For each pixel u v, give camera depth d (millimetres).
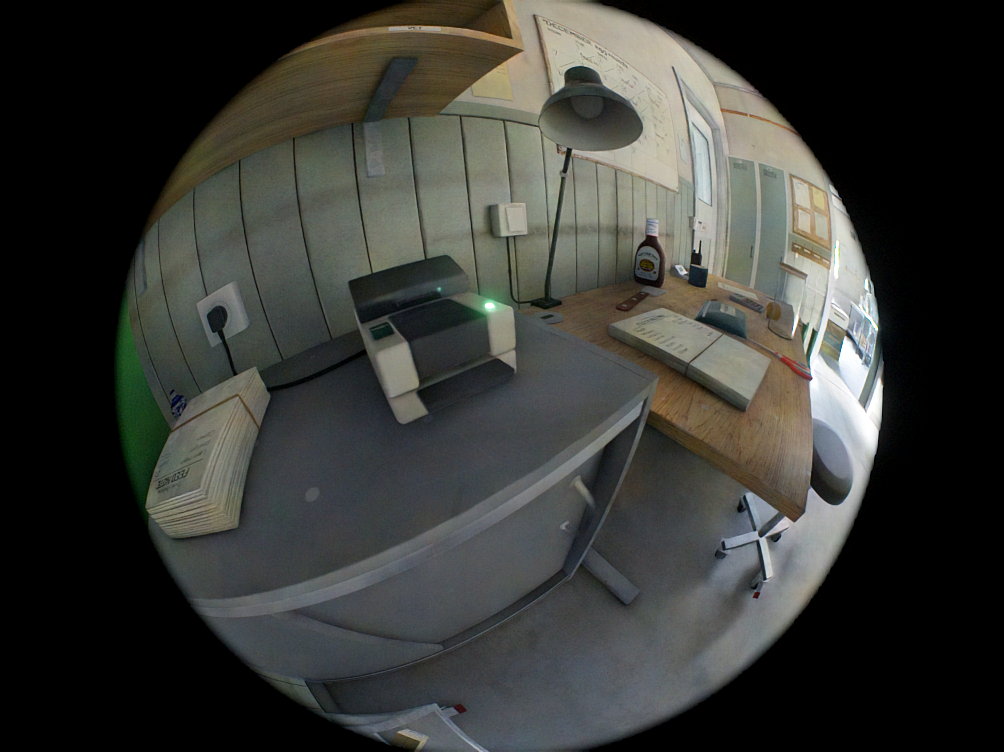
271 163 221
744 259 1491
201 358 269
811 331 1253
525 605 573
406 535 137
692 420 280
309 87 108
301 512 144
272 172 232
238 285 282
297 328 384
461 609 373
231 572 81
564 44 297
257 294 314
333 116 211
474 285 560
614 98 151
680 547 679
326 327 419
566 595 637
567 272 696
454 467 183
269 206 261
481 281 566
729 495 783
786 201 838
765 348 396
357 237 383
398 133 322
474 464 184
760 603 321
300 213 304
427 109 290
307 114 169
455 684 383
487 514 175
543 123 236
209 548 88
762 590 363
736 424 256
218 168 140
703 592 497
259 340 344
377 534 137
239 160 173
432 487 168
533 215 559
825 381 1150
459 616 396
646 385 240
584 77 168
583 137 265
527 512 291
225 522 107
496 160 447
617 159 598
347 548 126
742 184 1145
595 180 606
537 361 295
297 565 108
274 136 175
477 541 259
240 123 84
